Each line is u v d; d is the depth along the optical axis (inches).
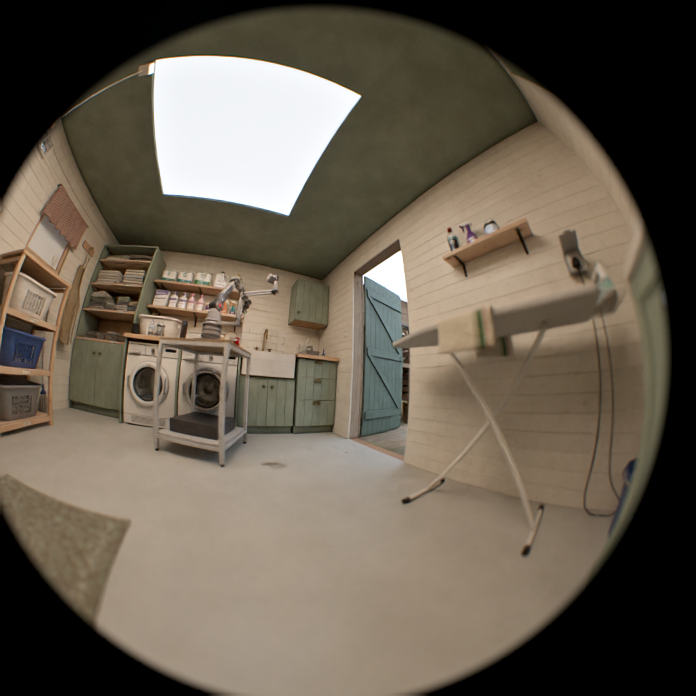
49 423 22.27
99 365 51.99
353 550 18.79
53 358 26.16
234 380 74.99
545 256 20.02
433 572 12.21
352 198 58.45
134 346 57.64
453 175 37.19
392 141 32.86
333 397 92.48
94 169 19.47
